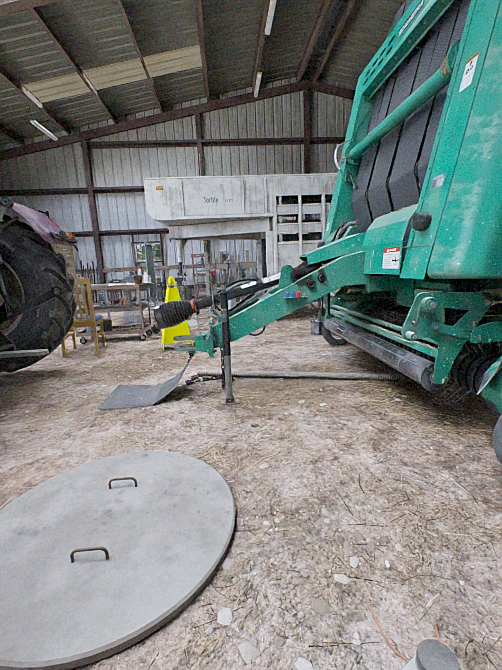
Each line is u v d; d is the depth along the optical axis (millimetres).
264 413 2372
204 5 7113
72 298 3608
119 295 11920
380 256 2153
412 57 2554
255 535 1294
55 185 11045
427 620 955
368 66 3112
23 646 896
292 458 1802
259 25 8136
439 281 1940
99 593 1041
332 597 1037
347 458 1778
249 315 2559
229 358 2518
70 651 880
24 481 1699
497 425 1515
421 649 574
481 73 1527
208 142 11063
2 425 2361
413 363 1983
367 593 1044
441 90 2072
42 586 1071
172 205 5721
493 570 1099
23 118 9561
